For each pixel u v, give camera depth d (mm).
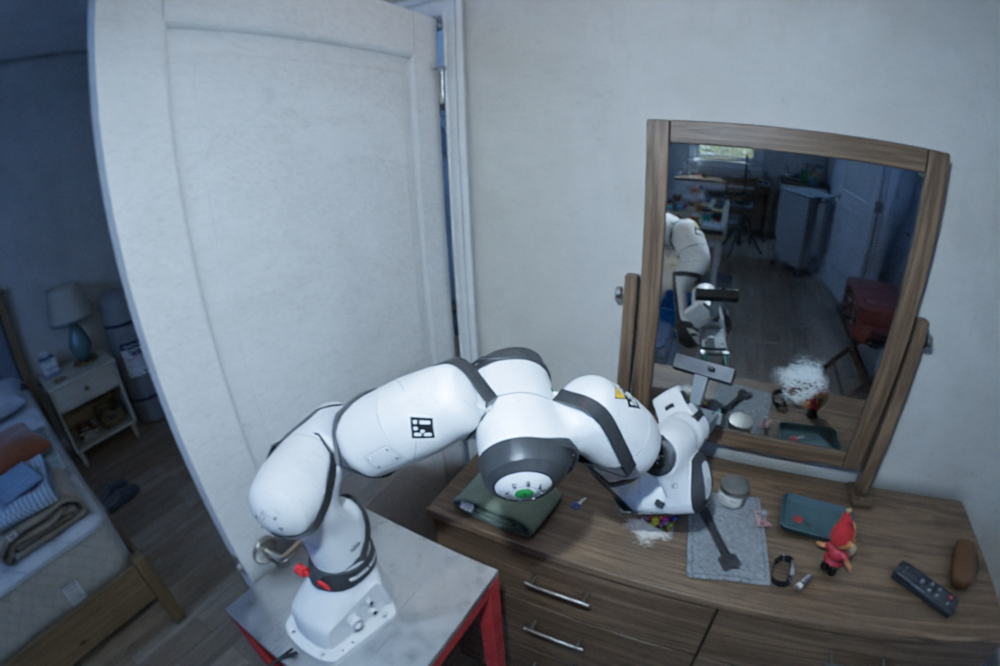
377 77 930
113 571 1197
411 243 1172
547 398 577
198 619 1461
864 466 953
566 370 1329
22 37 1317
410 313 1216
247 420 768
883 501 947
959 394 836
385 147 1008
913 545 798
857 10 671
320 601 661
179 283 600
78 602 1044
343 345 988
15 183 1795
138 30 435
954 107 646
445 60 1116
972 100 617
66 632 959
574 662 1077
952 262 761
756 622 759
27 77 1649
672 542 927
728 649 819
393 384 557
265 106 685
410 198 1142
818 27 726
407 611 747
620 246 1121
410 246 1170
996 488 835
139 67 458
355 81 871
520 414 540
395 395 538
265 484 526
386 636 695
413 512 1355
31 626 850
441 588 798
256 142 687
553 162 1114
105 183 467
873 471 934
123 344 2509
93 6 363
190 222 610
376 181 1003
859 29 686
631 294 1071
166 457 2441
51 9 1226
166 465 2368
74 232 2268
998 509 842
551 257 1217
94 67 399
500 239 1264
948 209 730
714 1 801
